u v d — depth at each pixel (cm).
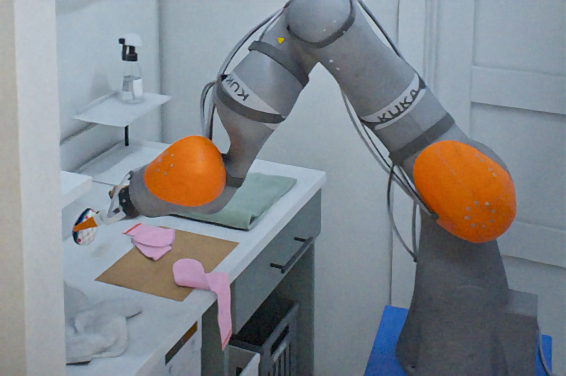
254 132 189.7
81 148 282.0
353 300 308.9
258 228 242.5
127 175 201.4
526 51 279.1
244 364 263.1
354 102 190.7
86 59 283.6
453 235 199.9
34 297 150.2
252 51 195.1
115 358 190.0
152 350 192.3
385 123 189.8
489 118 287.2
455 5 283.9
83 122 285.2
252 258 233.0
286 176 273.6
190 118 322.8
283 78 189.5
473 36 283.8
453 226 188.0
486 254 198.1
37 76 145.5
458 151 186.8
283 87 188.9
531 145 283.5
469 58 285.0
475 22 283.7
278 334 272.1
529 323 194.1
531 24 277.2
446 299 194.8
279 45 193.5
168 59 322.4
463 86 287.3
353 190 301.8
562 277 287.0
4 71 141.9
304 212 267.1
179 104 323.7
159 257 227.1
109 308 197.5
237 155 197.7
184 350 217.5
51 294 154.2
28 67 143.3
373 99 188.1
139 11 308.6
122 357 190.2
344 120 298.7
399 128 189.1
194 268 222.6
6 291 149.4
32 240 148.3
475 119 289.1
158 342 194.9
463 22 283.8
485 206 184.5
